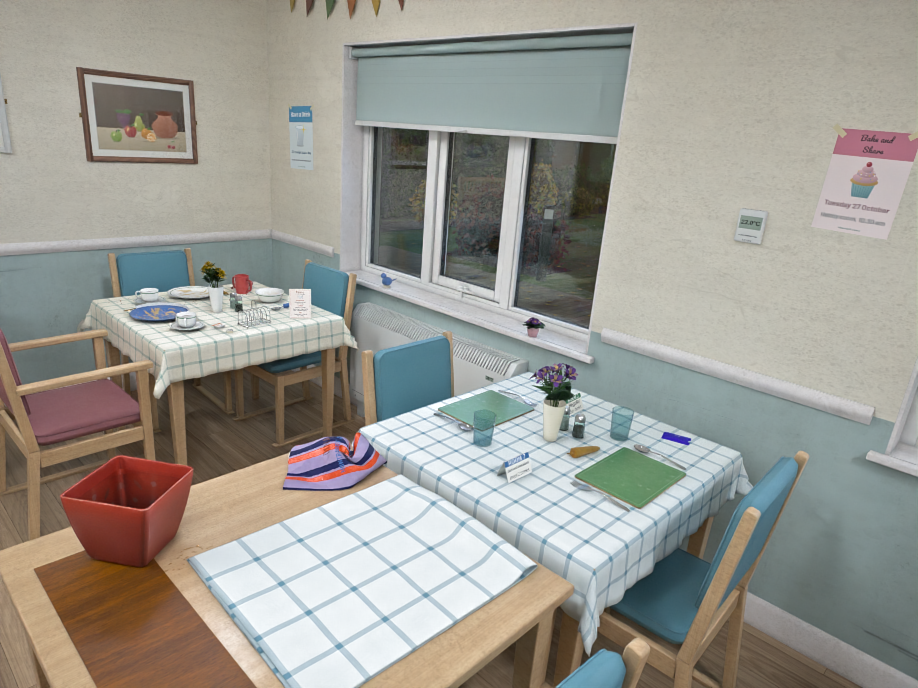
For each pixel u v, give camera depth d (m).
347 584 1.313
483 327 3.049
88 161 3.388
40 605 1.206
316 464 1.724
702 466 1.939
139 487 1.438
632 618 1.733
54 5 3.095
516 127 2.785
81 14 3.184
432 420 2.107
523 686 1.440
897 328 1.859
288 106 3.872
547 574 1.405
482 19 2.716
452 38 2.864
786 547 2.209
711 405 2.308
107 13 3.262
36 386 2.272
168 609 1.218
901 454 1.948
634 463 1.910
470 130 2.965
